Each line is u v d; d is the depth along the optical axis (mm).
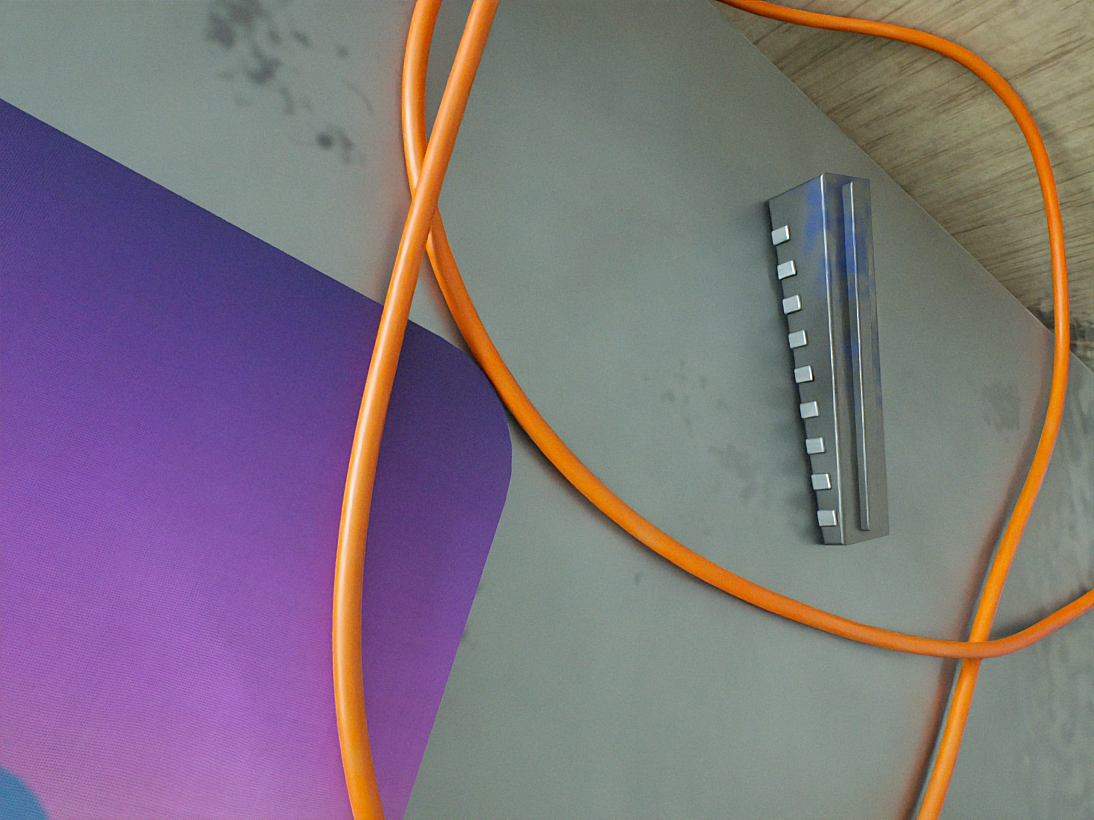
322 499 100
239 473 95
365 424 101
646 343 137
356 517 98
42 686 81
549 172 131
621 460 130
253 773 91
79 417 86
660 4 152
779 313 157
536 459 121
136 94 97
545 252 128
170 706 87
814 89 236
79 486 86
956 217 265
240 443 95
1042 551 199
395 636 102
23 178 87
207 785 88
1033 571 195
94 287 89
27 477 83
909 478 173
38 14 93
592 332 131
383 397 102
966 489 184
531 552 118
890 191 185
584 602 122
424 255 116
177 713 87
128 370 90
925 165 249
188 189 99
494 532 112
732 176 156
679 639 131
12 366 84
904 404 176
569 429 125
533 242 127
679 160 148
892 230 183
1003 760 176
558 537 121
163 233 94
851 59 223
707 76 156
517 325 123
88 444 87
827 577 153
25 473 83
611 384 131
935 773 159
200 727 88
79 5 95
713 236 150
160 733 86
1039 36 200
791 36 223
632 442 132
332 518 100
